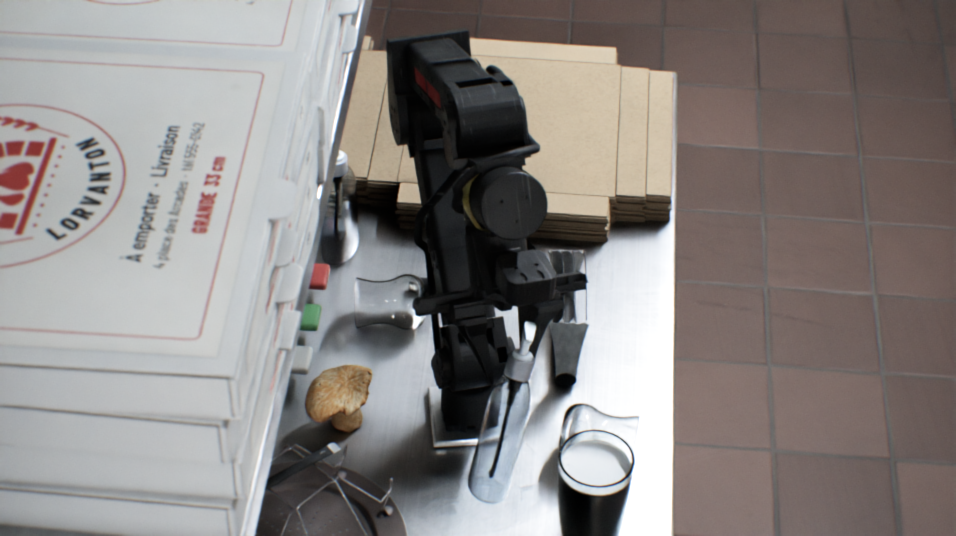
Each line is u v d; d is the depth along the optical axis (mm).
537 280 1637
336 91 1573
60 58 1374
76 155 1292
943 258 3561
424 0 4166
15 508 1242
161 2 1499
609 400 2053
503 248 1703
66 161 1287
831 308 3455
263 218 1247
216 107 1334
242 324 1173
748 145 3806
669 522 1928
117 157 1291
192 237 1232
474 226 1705
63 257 1216
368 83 2397
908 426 3242
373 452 1992
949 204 3679
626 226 2267
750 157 3776
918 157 3785
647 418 2035
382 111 2354
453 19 4114
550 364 2093
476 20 4113
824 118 3874
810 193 3698
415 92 1909
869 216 3649
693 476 3150
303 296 1449
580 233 2237
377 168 2272
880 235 3607
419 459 1986
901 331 3415
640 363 2096
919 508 3106
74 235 1231
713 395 3290
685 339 3391
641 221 2272
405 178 2259
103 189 1266
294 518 1918
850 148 3802
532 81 2405
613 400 2054
